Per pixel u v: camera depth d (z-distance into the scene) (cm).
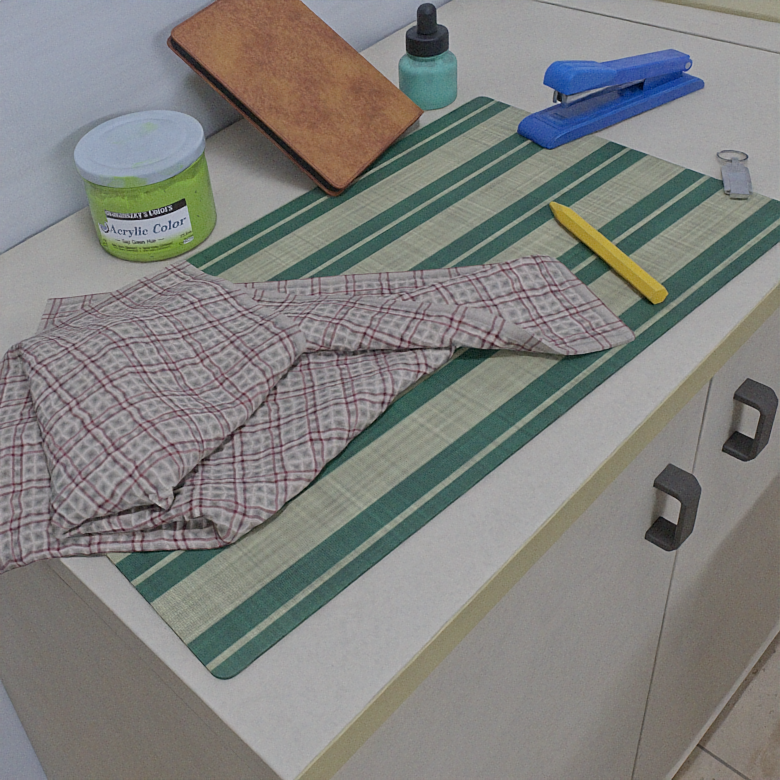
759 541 89.6
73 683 68.9
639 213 70.7
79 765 85.7
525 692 60.3
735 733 114.0
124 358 59.8
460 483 53.9
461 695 53.2
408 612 48.4
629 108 80.7
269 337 61.8
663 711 88.9
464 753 57.0
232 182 82.4
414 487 54.1
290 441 56.6
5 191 78.1
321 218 75.9
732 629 96.2
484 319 60.6
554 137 78.5
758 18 92.1
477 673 53.6
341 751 44.7
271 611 49.2
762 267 64.7
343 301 65.0
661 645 79.2
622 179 74.4
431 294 64.6
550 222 71.4
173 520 52.9
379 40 101.6
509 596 52.5
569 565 57.1
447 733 53.9
